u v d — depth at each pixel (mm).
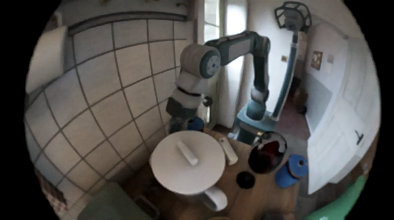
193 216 238
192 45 207
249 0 847
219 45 213
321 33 1093
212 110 1620
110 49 171
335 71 866
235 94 1503
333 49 788
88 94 159
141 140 344
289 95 3087
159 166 159
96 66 157
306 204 590
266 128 663
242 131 857
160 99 374
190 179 144
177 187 134
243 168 383
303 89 2387
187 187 134
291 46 447
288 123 1925
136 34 210
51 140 64
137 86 278
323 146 860
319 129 1145
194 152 181
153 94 339
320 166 754
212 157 176
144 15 195
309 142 1366
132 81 259
